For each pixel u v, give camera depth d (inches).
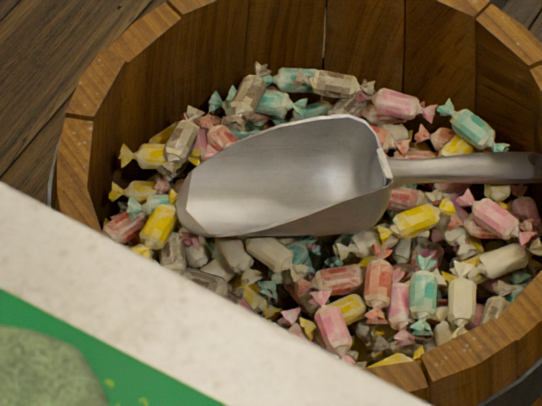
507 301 40.70
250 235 39.89
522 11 71.59
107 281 20.88
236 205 41.26
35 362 19.69
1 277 20.91
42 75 69.48
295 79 44.05
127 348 20.32
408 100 44.29
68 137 39.95
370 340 41.52
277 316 42.66
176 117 47.12
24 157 66.98
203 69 45.56
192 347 20.33
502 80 43.42
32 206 21.55
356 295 40.74
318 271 41.18
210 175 41.31
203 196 41.13
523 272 42.04
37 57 70.05
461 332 39.54
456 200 41.86
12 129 67.81
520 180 42.04
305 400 19.90
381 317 39.72
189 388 19.86
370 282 40.21
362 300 40.73
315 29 45.46
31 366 19.66
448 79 45.73
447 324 40.28
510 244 41.67
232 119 43.29
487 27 41.99
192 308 20.65
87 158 39.59
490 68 43.55
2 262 21.04
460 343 36.52
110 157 44.89
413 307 39.88
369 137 41.61
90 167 42.84
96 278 20.91
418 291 40.05
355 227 40.26
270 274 41.99
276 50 46.13
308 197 42.04
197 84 46.11
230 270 42.51
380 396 19.94
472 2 42.41
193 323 20.53
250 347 20.33
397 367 36.41
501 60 42.55
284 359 20.23
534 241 41.73
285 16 44.55
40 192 65.97
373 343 41.48
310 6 44.27
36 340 19.87
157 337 20.41
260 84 43.80
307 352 20.29
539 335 37.37
